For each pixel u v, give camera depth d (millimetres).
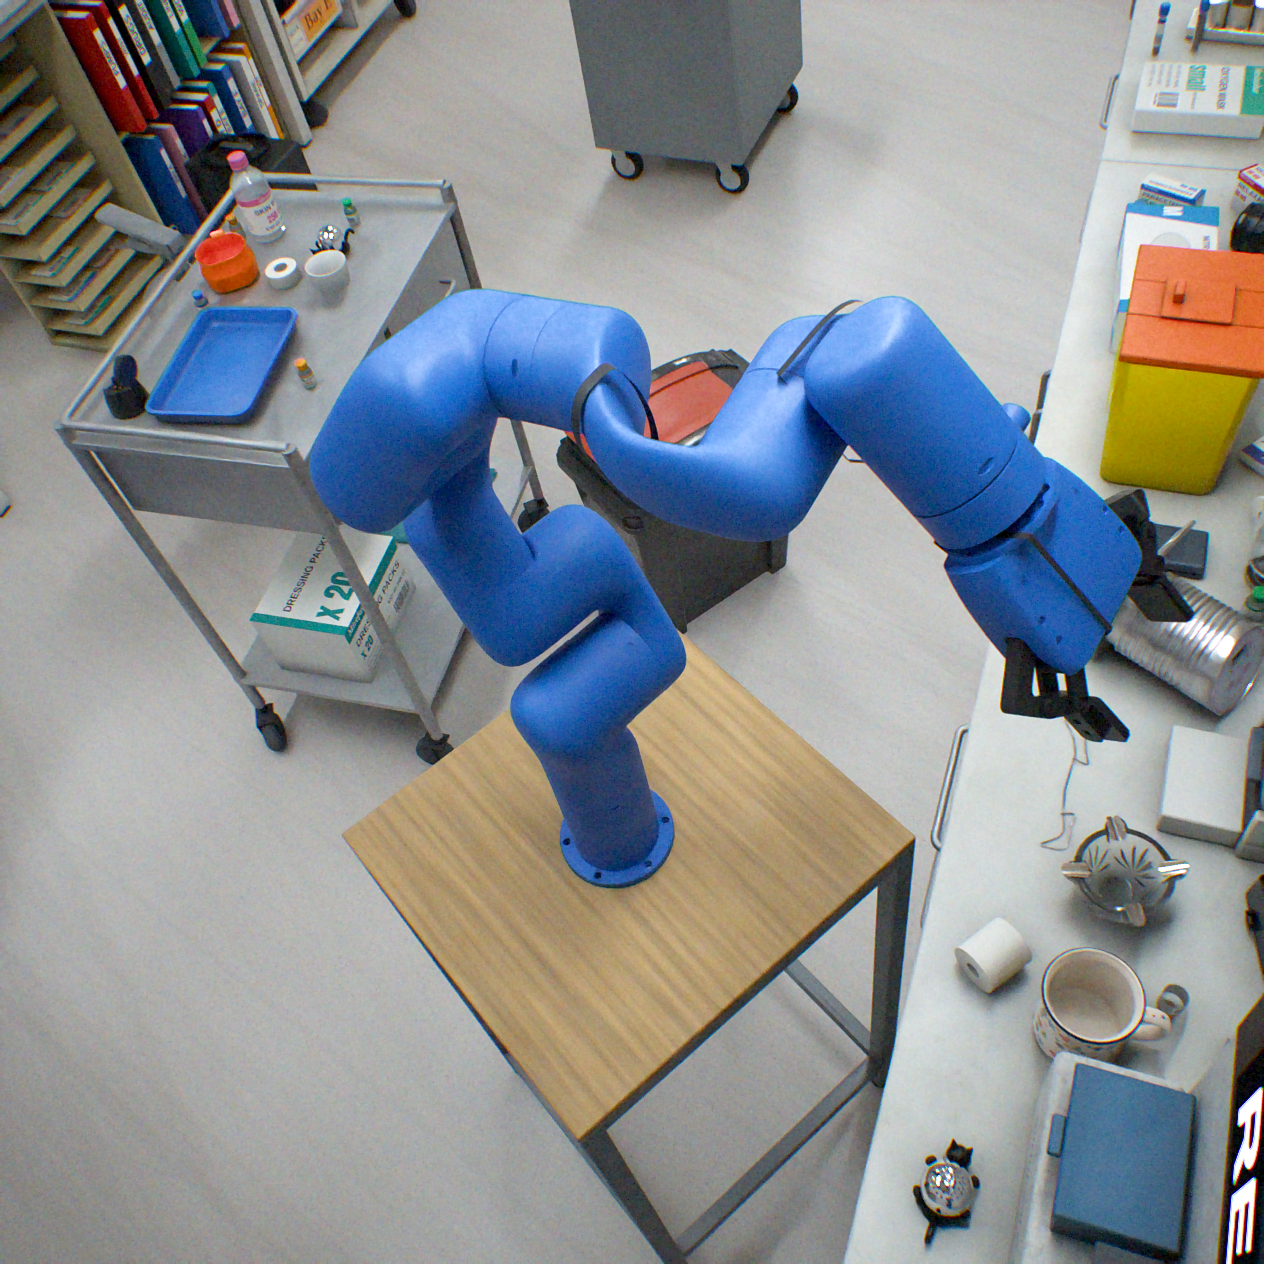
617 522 2224
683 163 3591
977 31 3794
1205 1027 1103
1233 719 1281
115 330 3466
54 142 3187
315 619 2243
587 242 3429
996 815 1255
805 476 674
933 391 623
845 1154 1924
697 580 2491
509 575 1018
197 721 2618
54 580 2933
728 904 1264
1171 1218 841
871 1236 1041
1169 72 1914
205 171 3407
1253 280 1363
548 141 3763
